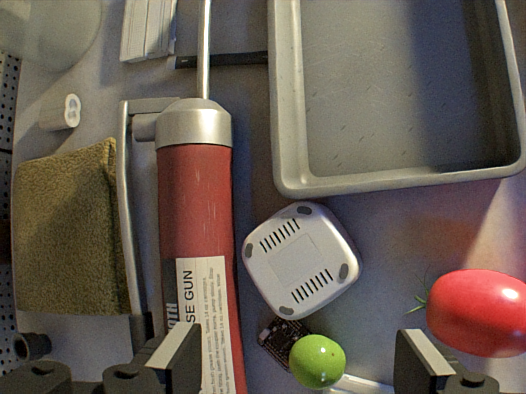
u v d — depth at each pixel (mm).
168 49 372
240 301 327
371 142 329
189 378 109
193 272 283
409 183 287
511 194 308
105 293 330
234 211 342
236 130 354
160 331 334
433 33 336
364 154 328
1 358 365
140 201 359
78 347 345
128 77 385
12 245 379
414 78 332
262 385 312
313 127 339
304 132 339
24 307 345
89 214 348
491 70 321
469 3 335
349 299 314
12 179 393
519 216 304
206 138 305
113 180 353
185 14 386
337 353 281
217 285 289
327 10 356
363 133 331
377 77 337
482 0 330
